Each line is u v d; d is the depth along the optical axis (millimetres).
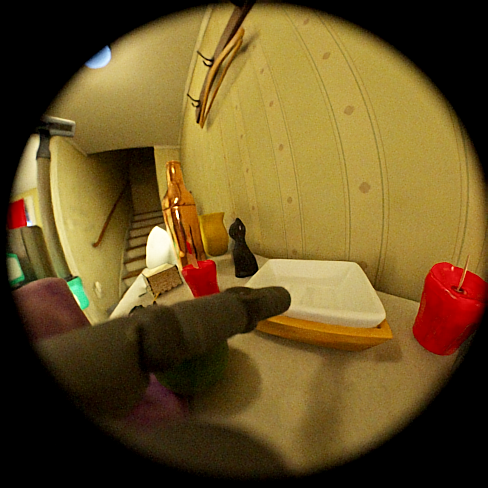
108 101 427
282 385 58
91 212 940
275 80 149
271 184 256
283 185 230
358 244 143
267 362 77
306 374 61
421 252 79
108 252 1200
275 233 288
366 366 51
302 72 109
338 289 115
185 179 1408
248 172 311
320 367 63
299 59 99
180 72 471
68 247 558
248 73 185
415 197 76
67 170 537
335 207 160
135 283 251
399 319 71
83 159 740
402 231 94
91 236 905
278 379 62
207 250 391
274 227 285
